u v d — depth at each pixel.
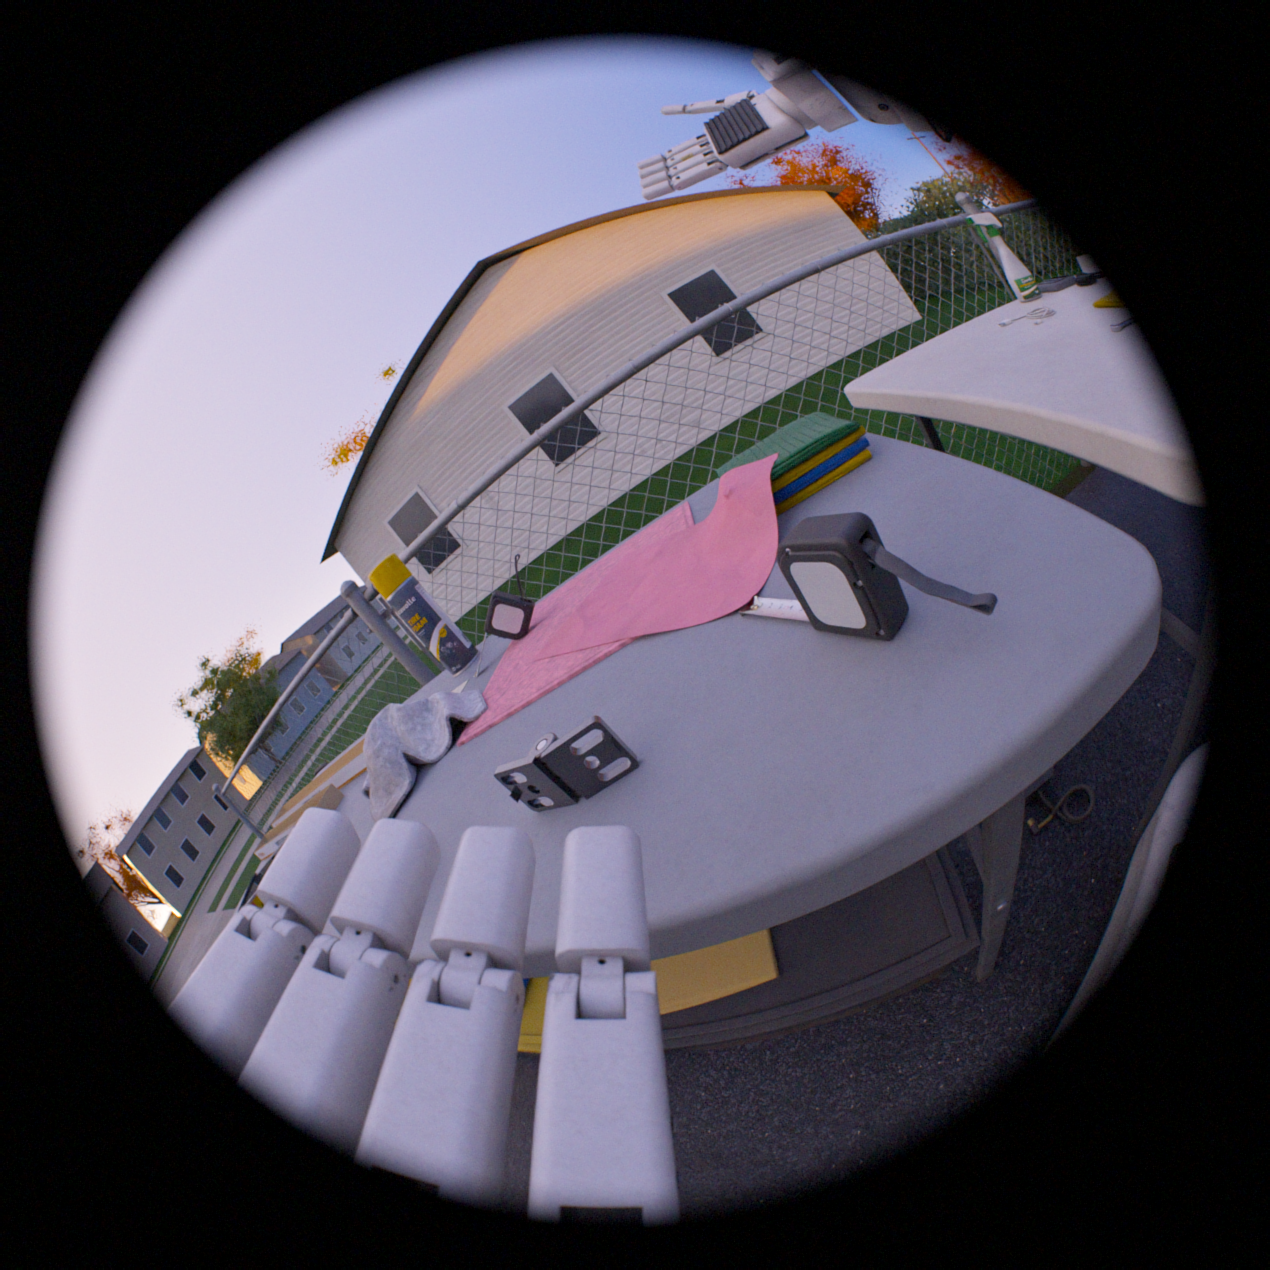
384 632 1.433
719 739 0.238
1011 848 0.188
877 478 0.348
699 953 0.543
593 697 0.375
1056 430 0.223
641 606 0.452
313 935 0.055
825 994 0.379
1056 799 0.524
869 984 0.353
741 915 0.159
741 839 0.177
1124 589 0.102
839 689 0.207
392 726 0.548
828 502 0.376
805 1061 0.474
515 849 0.075
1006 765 0.120
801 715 0.212
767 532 0.380
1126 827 0.333
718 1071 0.545
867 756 0.166
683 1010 0.476
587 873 0.070
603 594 0.569
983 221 0.384
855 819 0.148
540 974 0.206
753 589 0.342
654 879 0.187
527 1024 0.569
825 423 0.419
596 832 0.079
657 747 0.268
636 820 0.227
